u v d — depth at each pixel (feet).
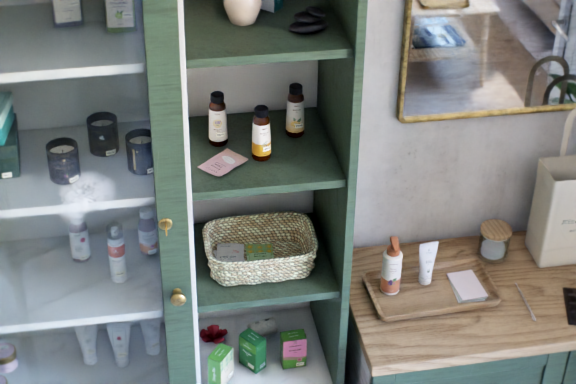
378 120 7.626
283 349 7.622
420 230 8.296
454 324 7.390
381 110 7.582
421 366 7.085
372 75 7.400
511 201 8.306
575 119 7.963
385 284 7.574
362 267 7.937
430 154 7.890
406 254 8.084
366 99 7.504
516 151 8.030
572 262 7.988
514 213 8.384
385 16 7.151
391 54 7.331
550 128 7.966
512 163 8.089
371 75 7.398
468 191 8.164
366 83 7.428
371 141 7.720
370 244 8.280
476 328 7.356
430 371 7.218
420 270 7.675
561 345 7.240
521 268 7.952
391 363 7.041
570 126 7.655
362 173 7.870
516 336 7.288
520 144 7.998
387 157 7.830
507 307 7.556
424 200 8.131
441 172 8.007
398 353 7.127
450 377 7.293
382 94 7.505
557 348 7.250
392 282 7.545
